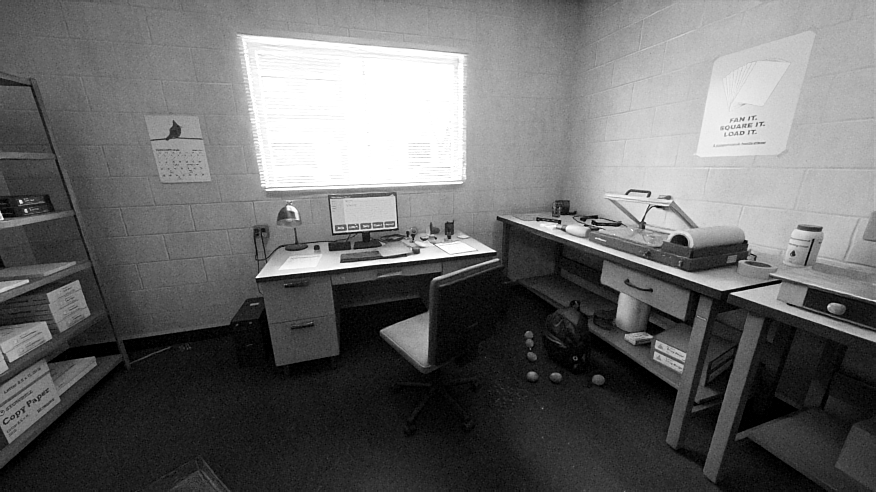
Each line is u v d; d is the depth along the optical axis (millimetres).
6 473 1374
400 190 2567
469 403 1725
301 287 1791
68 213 1733
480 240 2910
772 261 1446
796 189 1461
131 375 2009
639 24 2128
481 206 2823
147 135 1993
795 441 1217
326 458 1417
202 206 2181
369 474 1341
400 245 2187
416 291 2847
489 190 2806
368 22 2196
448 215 2750
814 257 1325
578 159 2792
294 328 1814
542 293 2581
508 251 2828
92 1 1769
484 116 2618
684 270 1350
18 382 1443
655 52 2040
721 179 1748
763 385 1552
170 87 1967
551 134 2848
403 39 2289
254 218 2298
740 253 1384
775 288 1149
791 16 1425
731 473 1317
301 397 1792
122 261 2125
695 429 1534
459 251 2102
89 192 1980
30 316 1620
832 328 881
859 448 1053
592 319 2175
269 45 2146
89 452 1469
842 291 894
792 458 1149
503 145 2736
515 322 2583
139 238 2120
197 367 2077
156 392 1853
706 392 1479
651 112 2103
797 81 1425
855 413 1348
